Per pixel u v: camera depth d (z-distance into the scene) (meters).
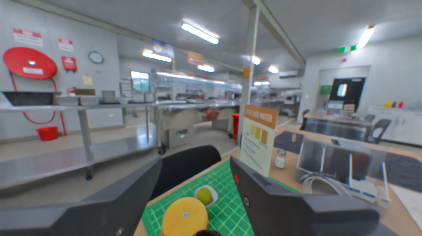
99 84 3.004
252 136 0.477
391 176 0.534
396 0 1.919
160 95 7.080
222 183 0.451
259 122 0.429
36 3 2.180
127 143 1.953
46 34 2.355
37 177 1.157
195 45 3.994
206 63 6.267
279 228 0.059
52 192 1.231
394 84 3.156
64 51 2.541
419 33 2.816
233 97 8.718
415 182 0.500
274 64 5.970
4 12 2.034
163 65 6.941
